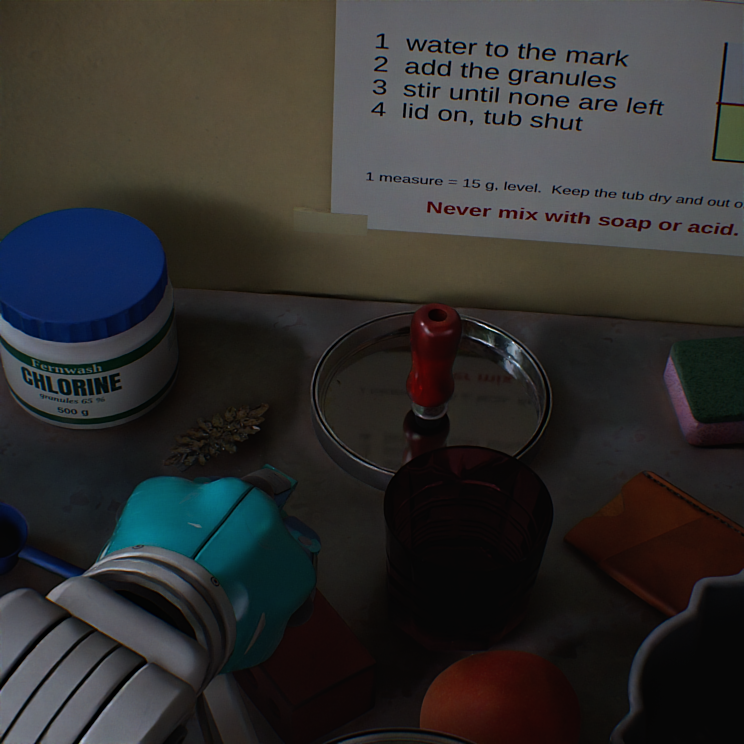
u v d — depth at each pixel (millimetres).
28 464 904
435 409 932
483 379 958
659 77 854
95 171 941
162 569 533
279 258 991
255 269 1000
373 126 896
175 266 1002
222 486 580
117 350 876
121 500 889
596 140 893
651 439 937
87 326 854
